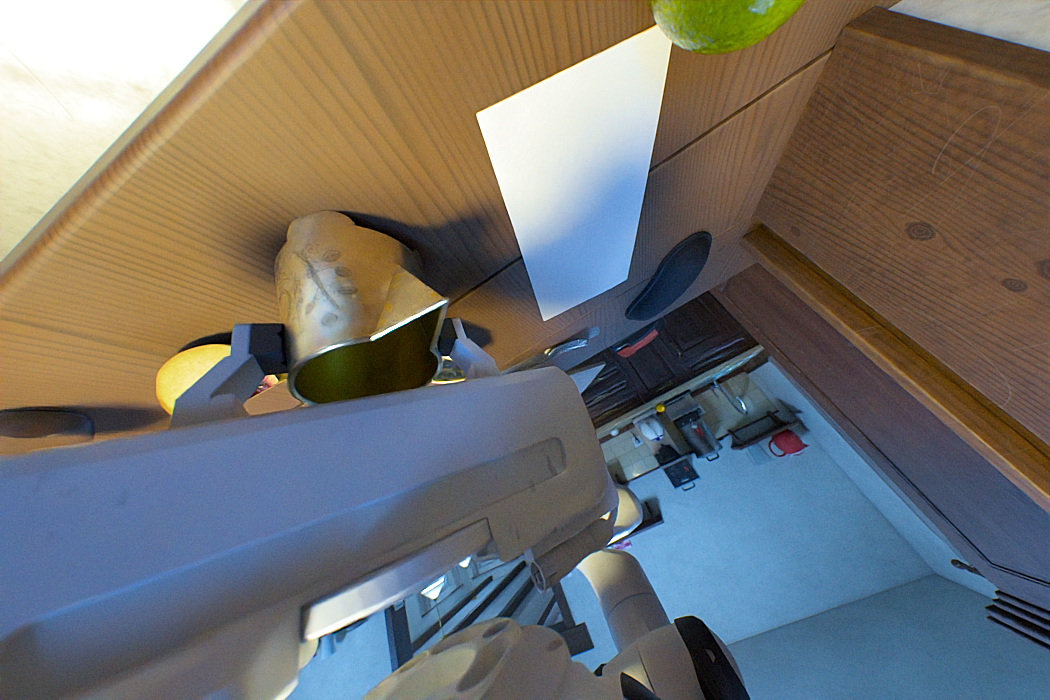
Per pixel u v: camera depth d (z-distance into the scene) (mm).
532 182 160
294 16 86
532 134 139
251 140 103
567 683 73
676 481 2086
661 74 141
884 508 1888
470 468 110
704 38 96
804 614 1927
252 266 139
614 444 2693
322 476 87
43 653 55
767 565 2067
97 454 71
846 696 1385
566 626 2378
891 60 152
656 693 344
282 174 115
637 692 135
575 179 170
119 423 185
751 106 182
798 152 220
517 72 119
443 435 110
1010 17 143
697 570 2198
